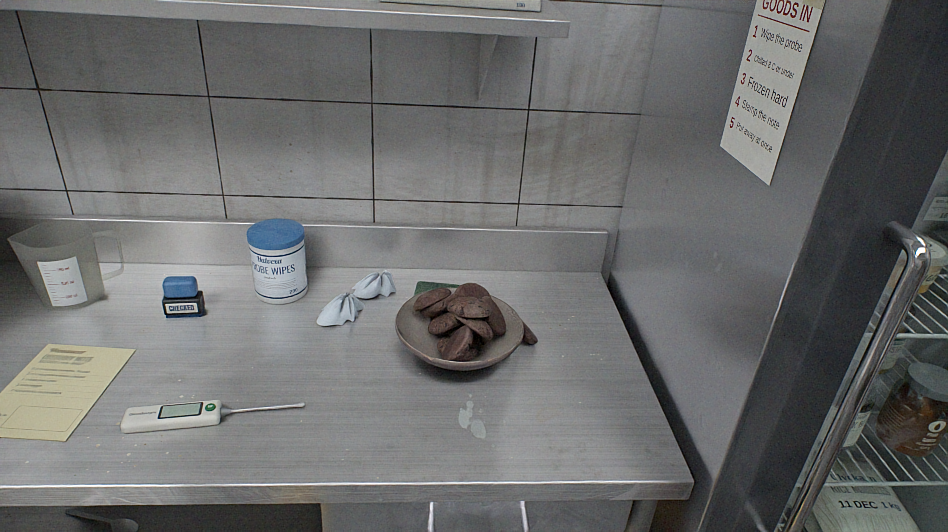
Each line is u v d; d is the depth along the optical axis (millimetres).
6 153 1225
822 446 718
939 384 985
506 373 1103
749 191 818
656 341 1124
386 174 1295
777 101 757
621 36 1186
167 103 1197
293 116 1223
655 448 973
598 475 921
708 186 935
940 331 1217
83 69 1157
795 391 734
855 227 629
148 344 1111
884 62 591
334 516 936
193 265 1341
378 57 1178
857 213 624
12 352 1072
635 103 1252
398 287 1316
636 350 1226
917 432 1003
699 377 951
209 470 887
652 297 1148
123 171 1258
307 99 1209
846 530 1152
